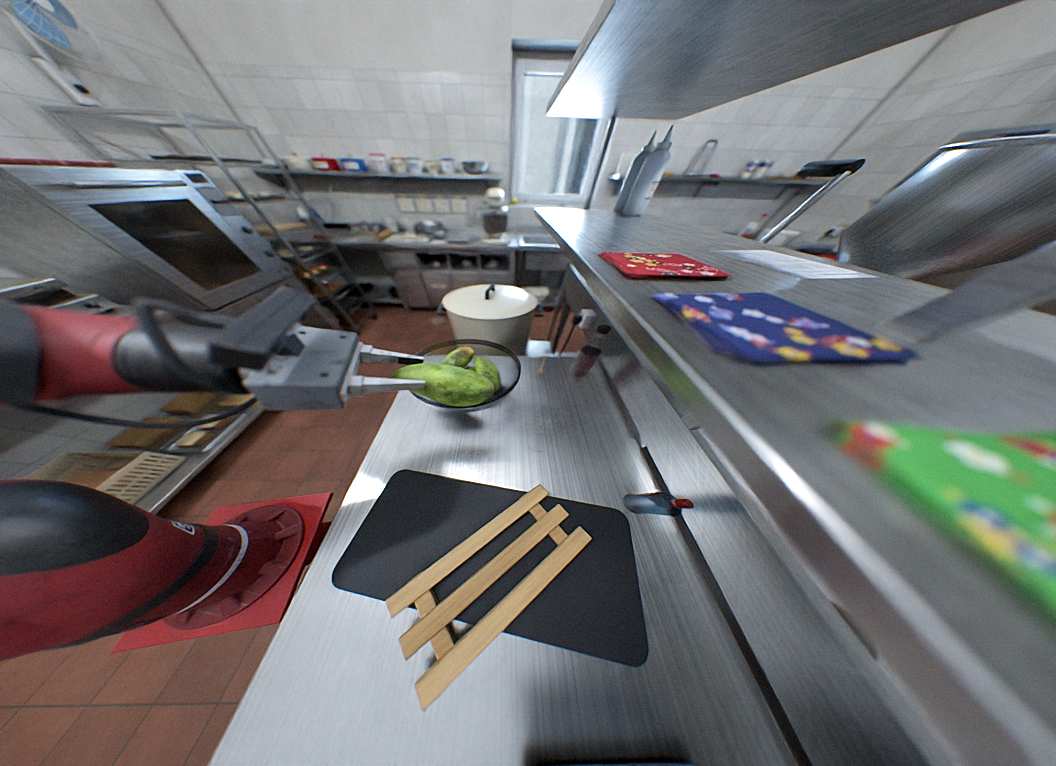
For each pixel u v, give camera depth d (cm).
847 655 20.0
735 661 27.9
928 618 6.1
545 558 33.5
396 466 45.6
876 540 7.4
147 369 16.2
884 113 155.6
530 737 23.8
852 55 33.1
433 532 37.0
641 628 29.5
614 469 46.1
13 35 89.0
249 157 171.3
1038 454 9.5
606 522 38.6
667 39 30.6
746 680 26.8
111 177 78.3
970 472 8.8
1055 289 12.8
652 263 30.6
